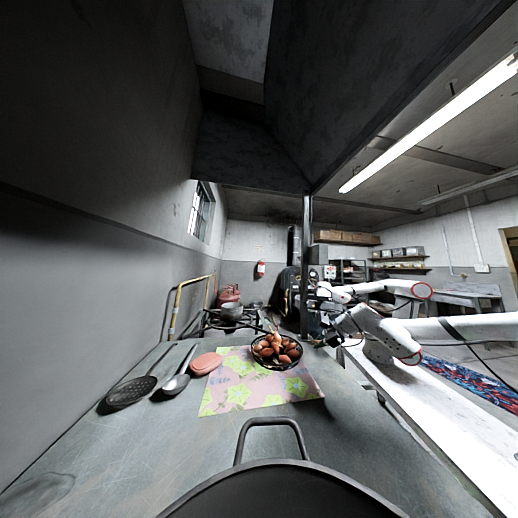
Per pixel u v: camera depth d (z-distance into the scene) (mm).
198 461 287
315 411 397
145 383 467
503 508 296
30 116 242
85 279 355
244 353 648
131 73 422
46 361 296
